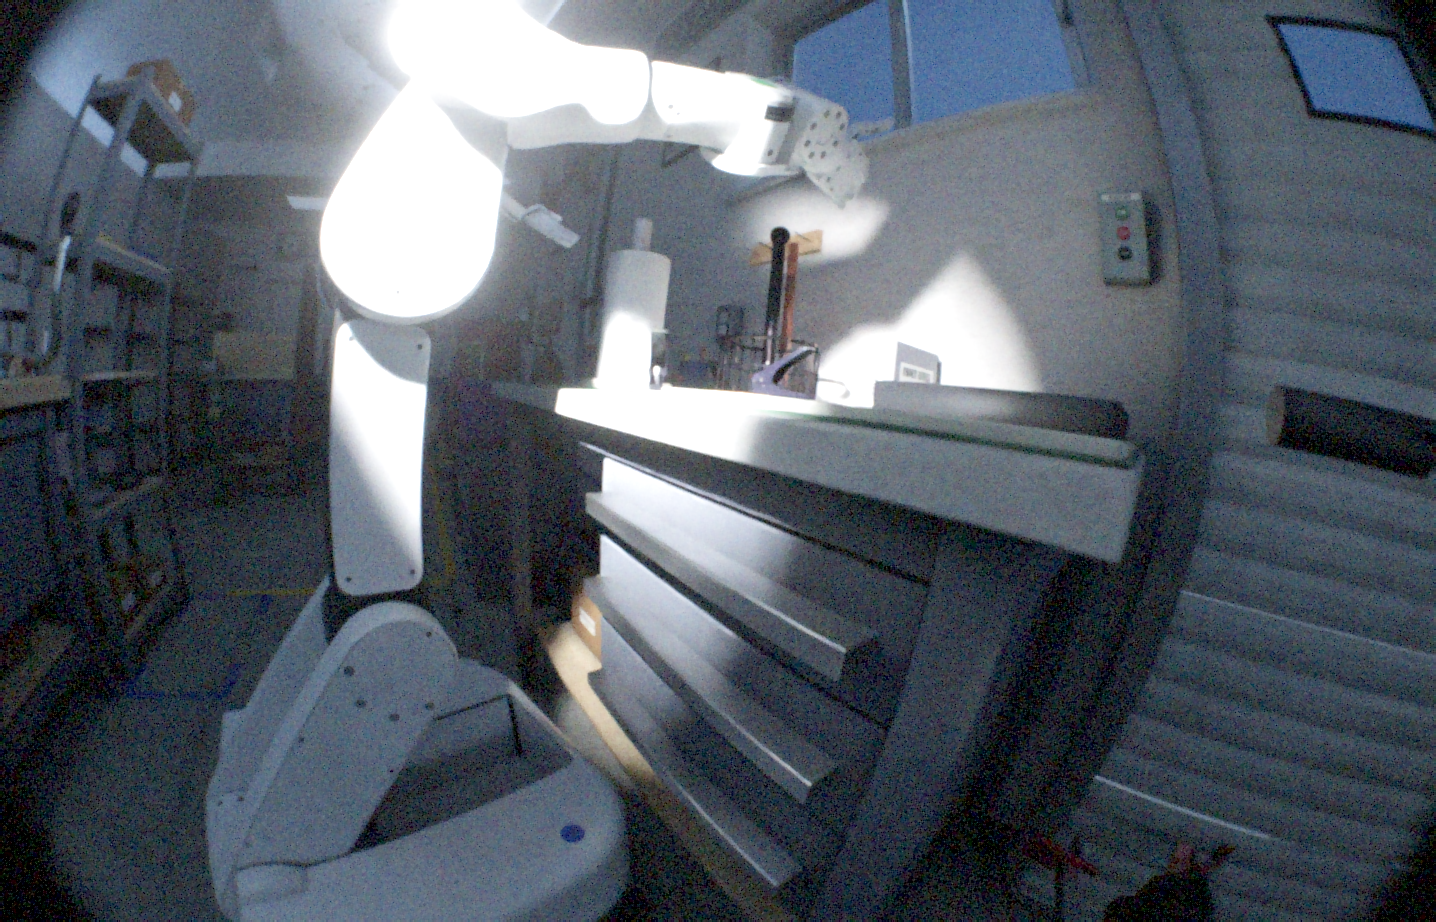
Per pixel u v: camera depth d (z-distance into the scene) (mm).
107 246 367
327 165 2122
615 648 577
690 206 1493
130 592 569
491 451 1981
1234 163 304
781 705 324
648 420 369
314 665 368
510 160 2934
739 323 1263
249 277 2936
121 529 1044
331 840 248
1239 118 272
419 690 353
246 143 1613
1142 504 520
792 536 319
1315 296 250
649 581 489
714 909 543
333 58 293
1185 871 241
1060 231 596
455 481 2255
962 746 192
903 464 189
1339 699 175
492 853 338
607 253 2087
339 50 295
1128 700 446
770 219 1171
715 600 334
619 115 298
